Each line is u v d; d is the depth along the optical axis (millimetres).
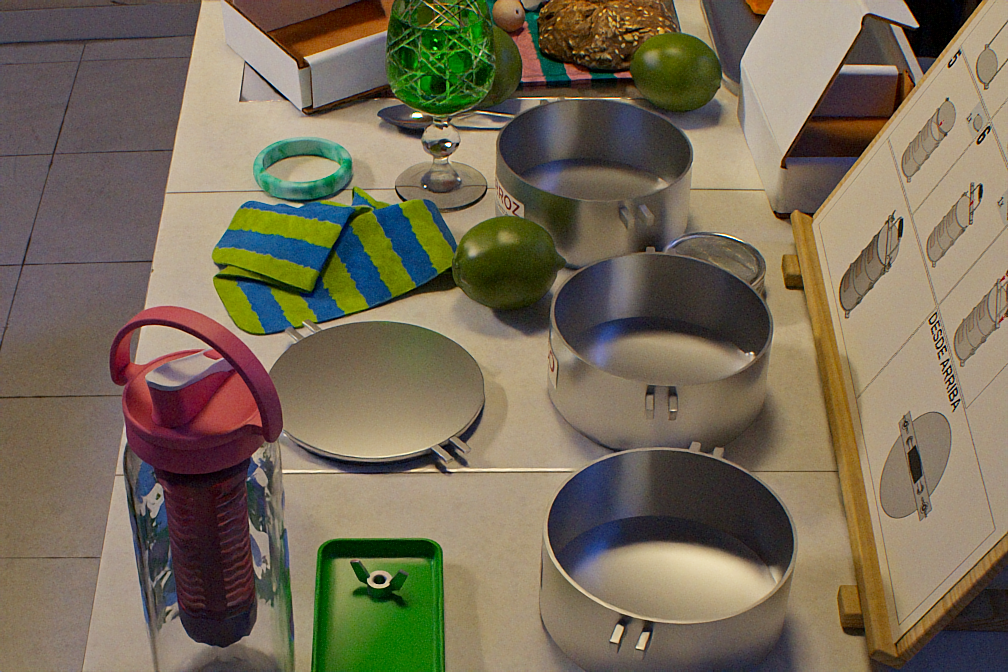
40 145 3140
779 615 965
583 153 1334
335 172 1327
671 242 1237
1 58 3380
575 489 1020
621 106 1299
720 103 1410
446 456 1102
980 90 1089
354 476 1108
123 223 2949
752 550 1034
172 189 1345
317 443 1116
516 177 1230
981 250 1025
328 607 1025
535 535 1065
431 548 1047
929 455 1001
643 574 1026
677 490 1043
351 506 1089
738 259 1221
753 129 1339
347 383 1156
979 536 926
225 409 843
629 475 1035
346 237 1244
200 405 841
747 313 1144
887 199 1158
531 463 1110
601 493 1038
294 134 1394
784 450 1110
